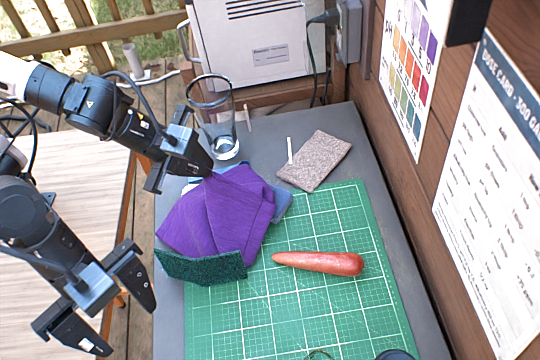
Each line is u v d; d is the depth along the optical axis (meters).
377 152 0.994
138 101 2.549
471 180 0.552
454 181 0.603
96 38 2.508
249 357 0.740
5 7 2.343
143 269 0.610
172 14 2.468
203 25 1.013
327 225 0.875
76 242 0.545
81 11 2.419
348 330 0.750
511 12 0.413
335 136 1.000
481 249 0.559
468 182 0.561
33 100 0.631
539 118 0.396
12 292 0.841
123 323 1.766
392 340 0.733
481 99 0.492
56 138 1.079
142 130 0.690
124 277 0.595
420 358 0.715
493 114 0.473
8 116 2.558
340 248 0.842
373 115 0.971
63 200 0.961
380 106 0.904
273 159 0.993
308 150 0.989
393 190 0.928
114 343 1.722
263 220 0.847
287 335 0.756
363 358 0.721
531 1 0.382
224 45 1.059
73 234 0.548
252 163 0.992
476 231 0.564
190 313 0.796
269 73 1.138
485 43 0.461
